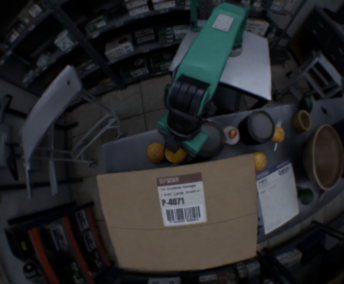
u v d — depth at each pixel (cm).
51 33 70.1
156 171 29.8
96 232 124.3
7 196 55.4
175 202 28.5
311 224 105.8
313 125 44.7
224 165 28.5
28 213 72.4
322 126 32.4
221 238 26.1
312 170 32.0
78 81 59.3
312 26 75.1
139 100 152.6
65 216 90.6
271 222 41.6
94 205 140.8
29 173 88.5
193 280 104.9
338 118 42.4
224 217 26.8
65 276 60.3
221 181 28.1
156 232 27.8
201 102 17.4
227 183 27.9
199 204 27.9
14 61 64.4
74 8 59.4
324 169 37.1
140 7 60.8
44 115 60.7
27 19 29.7
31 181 88.7
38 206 88.0
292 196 41.9
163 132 31.4
